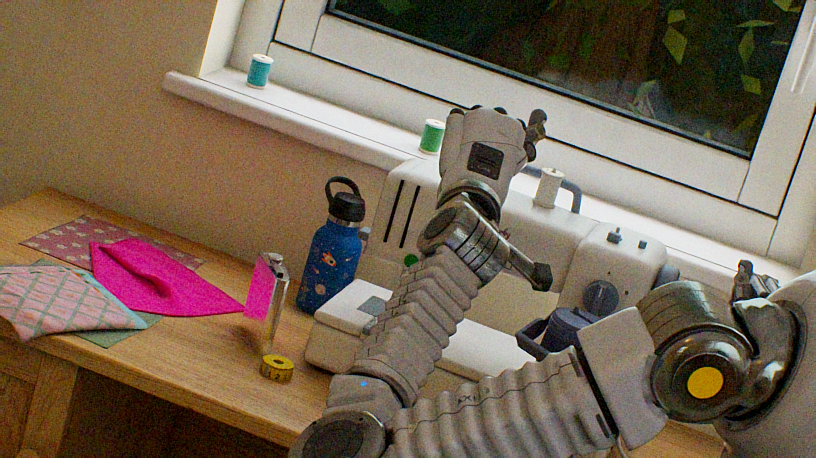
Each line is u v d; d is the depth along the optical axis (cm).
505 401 172.8
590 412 170.2
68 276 266.2
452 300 190.6
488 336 270.1
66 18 298.2
